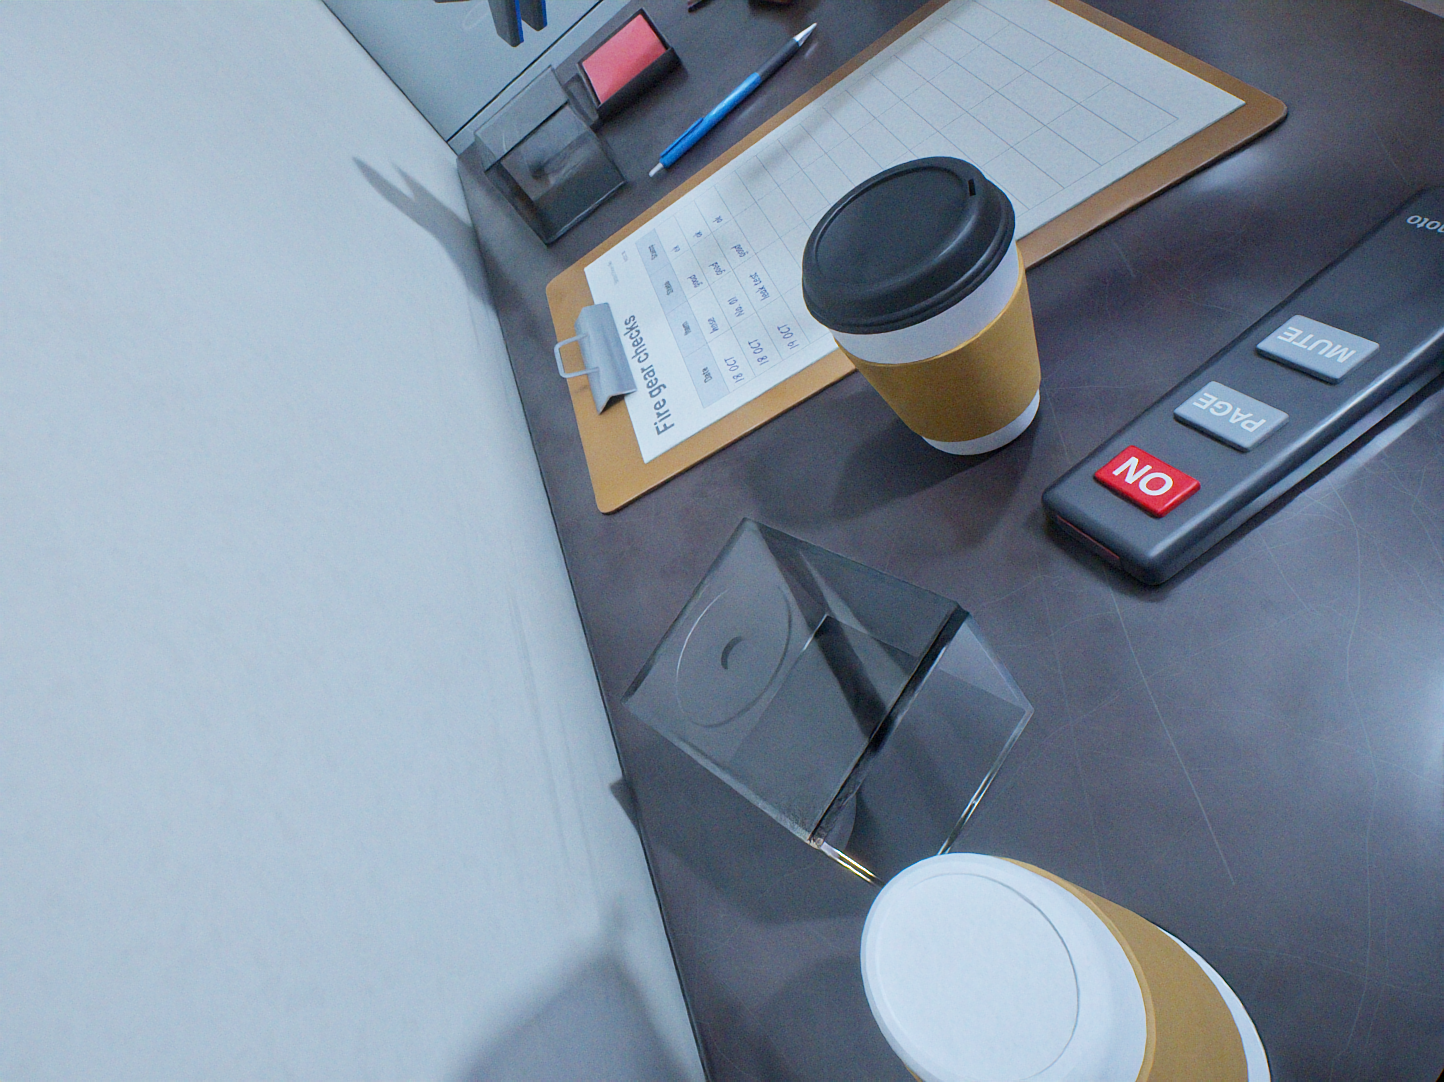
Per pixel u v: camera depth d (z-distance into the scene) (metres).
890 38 0.488
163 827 0.170
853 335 0.274
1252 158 0.312
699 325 0.462
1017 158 0.379
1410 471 0.234
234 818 0.185
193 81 0.413
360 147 0.600
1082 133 0.363
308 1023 0.171
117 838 0.161
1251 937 0.207
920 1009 0.157
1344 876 0.202
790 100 0.526
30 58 0.299
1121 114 0.355
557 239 0.626
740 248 0.474
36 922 0.141
